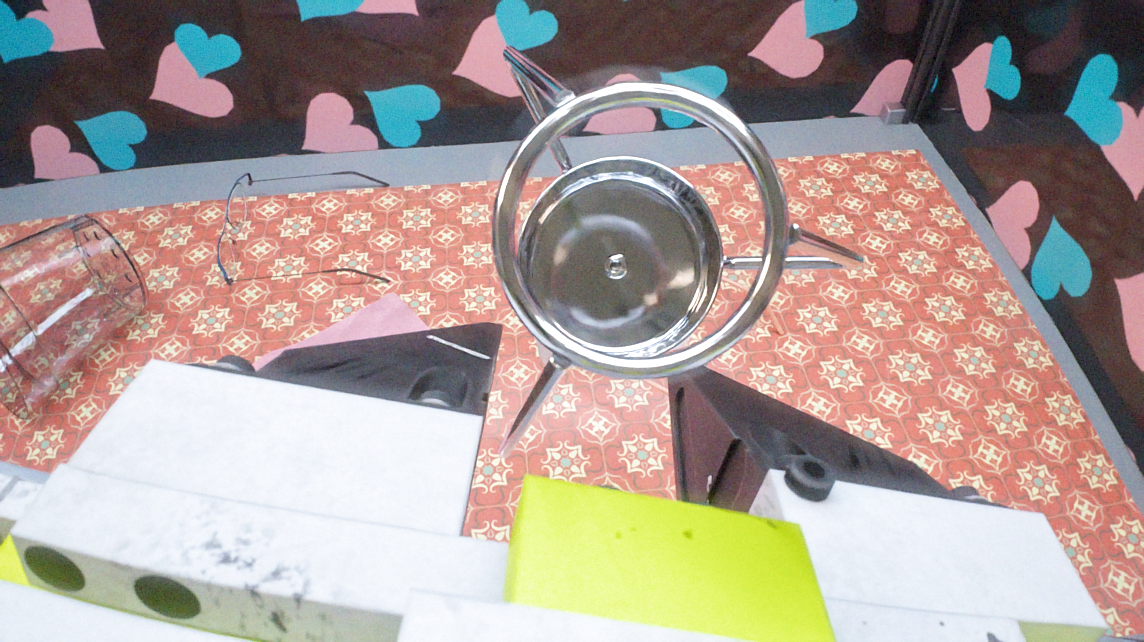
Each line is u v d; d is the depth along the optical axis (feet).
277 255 2.118
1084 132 1.724
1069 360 1.847
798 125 2.520
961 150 2.294
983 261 2.081
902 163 2.376
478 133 2.443
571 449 1.688
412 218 2.221
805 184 2.308
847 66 2.394
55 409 1.771
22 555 0.214
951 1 2.161
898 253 2.103
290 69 2.200
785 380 1.813
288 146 2.407
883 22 2.277
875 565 0.277
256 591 0.215
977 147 2.207
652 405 1.766
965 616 0.258
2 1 1.895
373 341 0.404
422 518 0.253
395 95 2.305
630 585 0.202
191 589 0.216
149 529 0.224
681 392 0.492
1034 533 0.310
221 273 2.073
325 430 0.280
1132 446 1.650
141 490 0.235
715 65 2.343
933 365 1.839
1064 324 1.889
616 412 1.754
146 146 2.340
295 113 2.316
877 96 2.497
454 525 0.253
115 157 2.354
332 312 1.973
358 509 0.251
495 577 0.235
